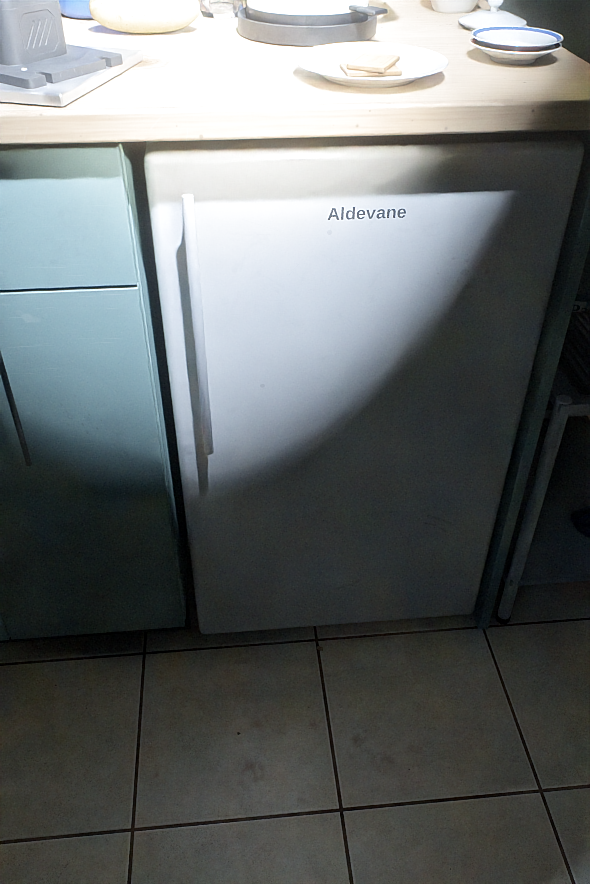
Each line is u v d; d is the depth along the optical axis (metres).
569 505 1.437
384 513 1.146
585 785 1.136
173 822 1.089
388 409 1.022
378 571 1.228
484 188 0.841
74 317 0.871
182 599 1.225
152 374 0.951
